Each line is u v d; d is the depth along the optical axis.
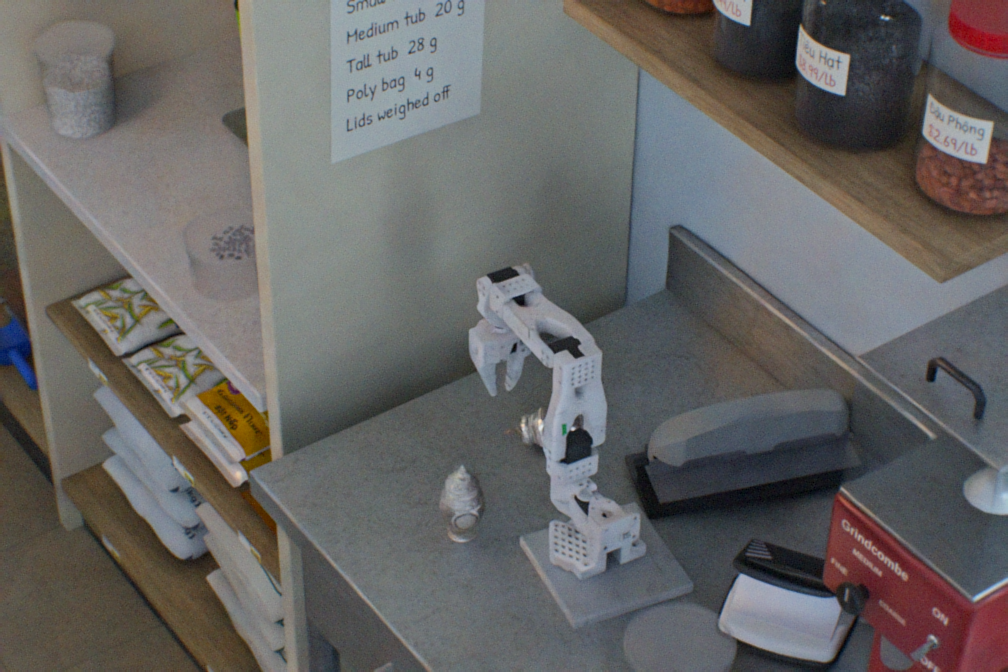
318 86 2.506
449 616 2.449
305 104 2.509
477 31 2.605
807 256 2.665
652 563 2.499
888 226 2.114
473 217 2.776
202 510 3.365
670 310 2.880
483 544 2.538
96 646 3.582
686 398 2.744
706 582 2.496
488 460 2.649
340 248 2.666
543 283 2.925
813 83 2.177
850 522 2.084
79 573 3.711
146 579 3.530
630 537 2.460
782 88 2.297
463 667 2.390
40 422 3.752
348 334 2.755
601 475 2.632
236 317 2.885
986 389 1.954
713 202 2.790
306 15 2.440
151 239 3.015
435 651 2.408
